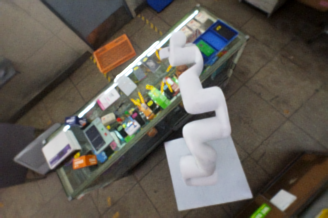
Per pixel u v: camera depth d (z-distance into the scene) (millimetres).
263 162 1610
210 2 2342
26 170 1860
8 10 1560
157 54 1138
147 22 2500
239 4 2221
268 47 1948
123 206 1784
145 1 2508
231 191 912
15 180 1736
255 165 1617
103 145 1005
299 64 1809
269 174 1569
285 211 1079
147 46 2363
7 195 2154
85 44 2365
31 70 2115
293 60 1837
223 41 1060
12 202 2106
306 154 1446
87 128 1061
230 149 977
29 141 1929
